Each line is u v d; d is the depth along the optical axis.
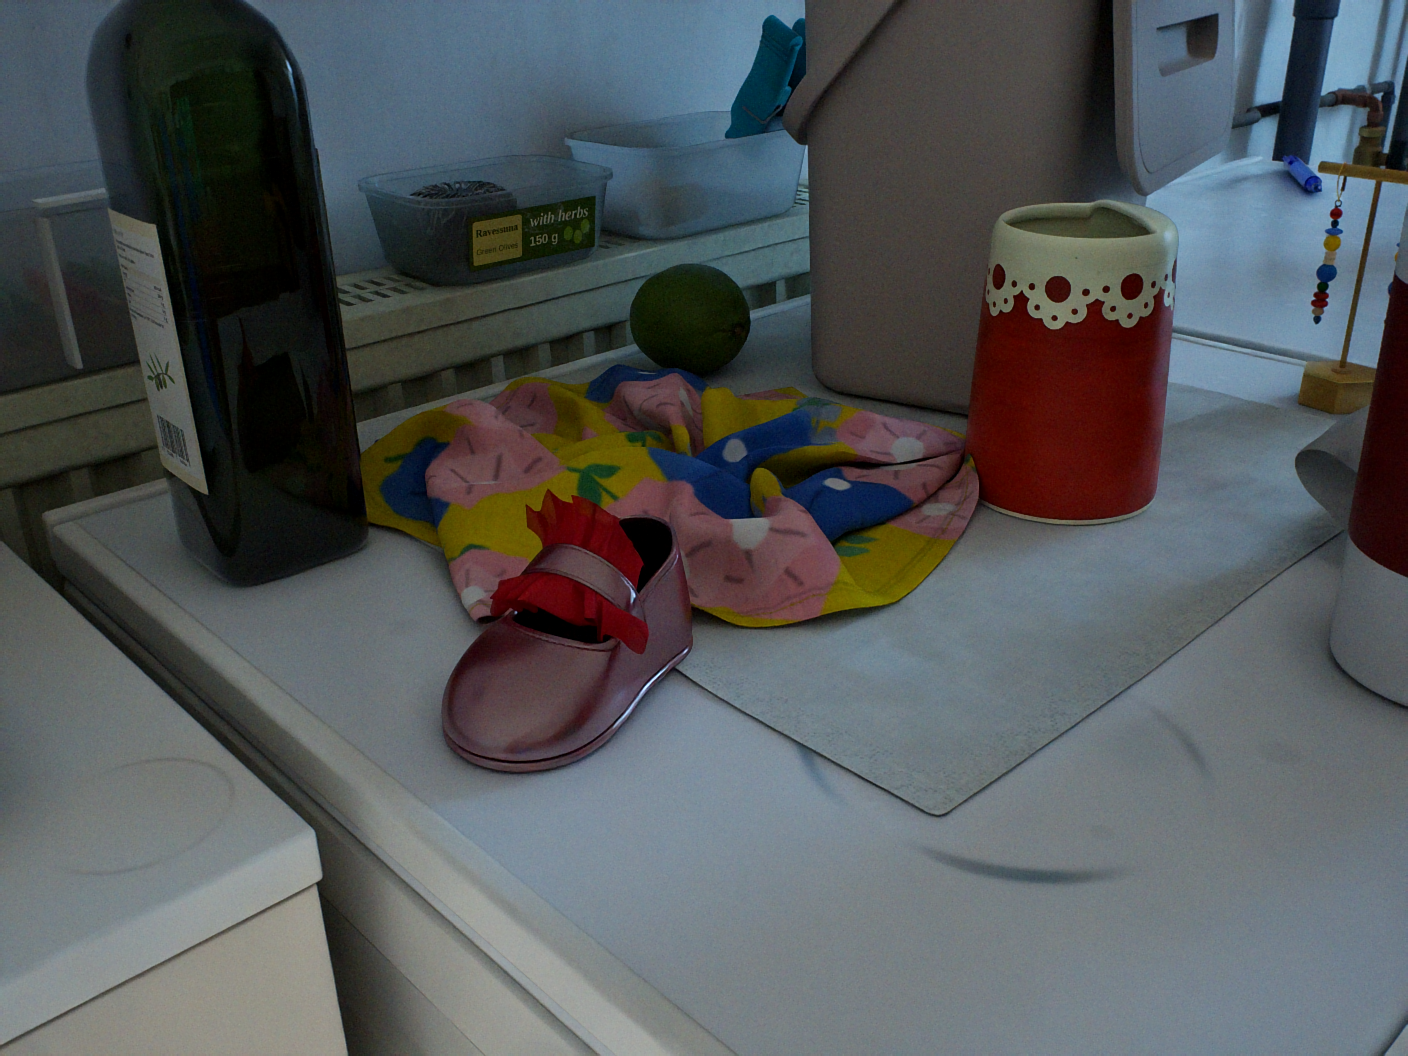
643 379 0.682
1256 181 1.238
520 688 0.408
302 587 0.521
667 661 0.451
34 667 0.464
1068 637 0.473
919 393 0.677
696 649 0.469
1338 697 0.436
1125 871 0.359
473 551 0.516
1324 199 1.159
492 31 0.795
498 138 0.820
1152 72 0.582
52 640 0.481
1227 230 1.056
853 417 0.605
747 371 0.750
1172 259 0.527
